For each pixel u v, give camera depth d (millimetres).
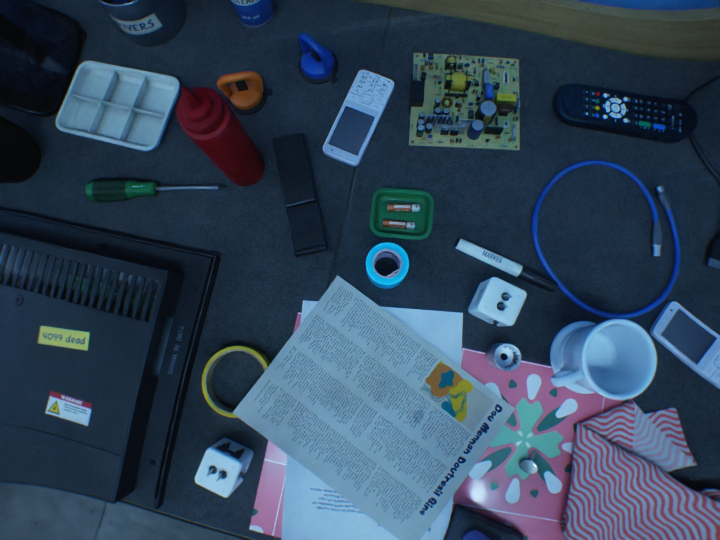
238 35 646
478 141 601
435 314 569
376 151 608
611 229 577
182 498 548
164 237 602
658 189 573
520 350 559
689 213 576
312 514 536
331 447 548
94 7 668
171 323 565
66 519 1310
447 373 555
